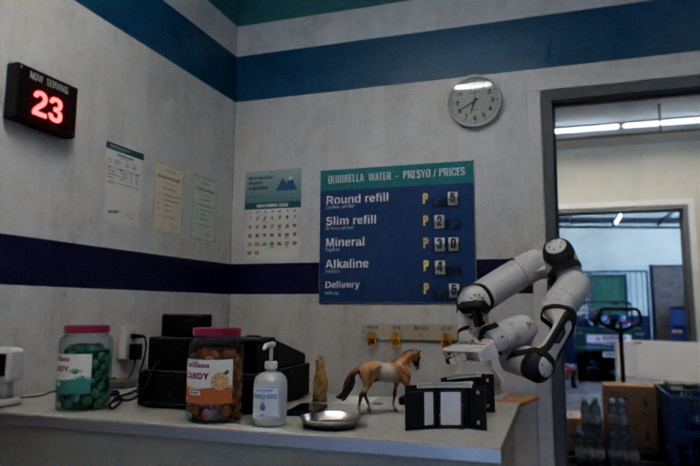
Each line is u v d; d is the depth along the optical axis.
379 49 2.915
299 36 3.058
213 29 2.949
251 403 1.506
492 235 2.642
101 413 1.509
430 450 1.192
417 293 2.698
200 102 2.816
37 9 1.940
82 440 1.479
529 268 2.122
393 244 2.760
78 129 2.088
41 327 1.908
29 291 1.870
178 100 2.651
